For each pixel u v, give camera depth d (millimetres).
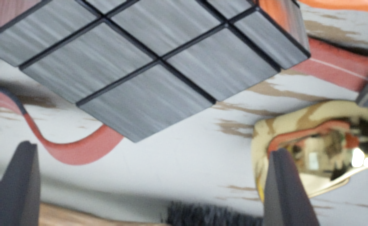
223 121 354
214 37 178
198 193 445
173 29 175
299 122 318
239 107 339
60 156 343
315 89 312
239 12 172
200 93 194
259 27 176
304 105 326
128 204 487
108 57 181
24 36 174
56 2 167
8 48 177
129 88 191
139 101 195
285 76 307
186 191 446
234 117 349
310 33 277
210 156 393
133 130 204
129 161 421
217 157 393
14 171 118
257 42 180
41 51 179
